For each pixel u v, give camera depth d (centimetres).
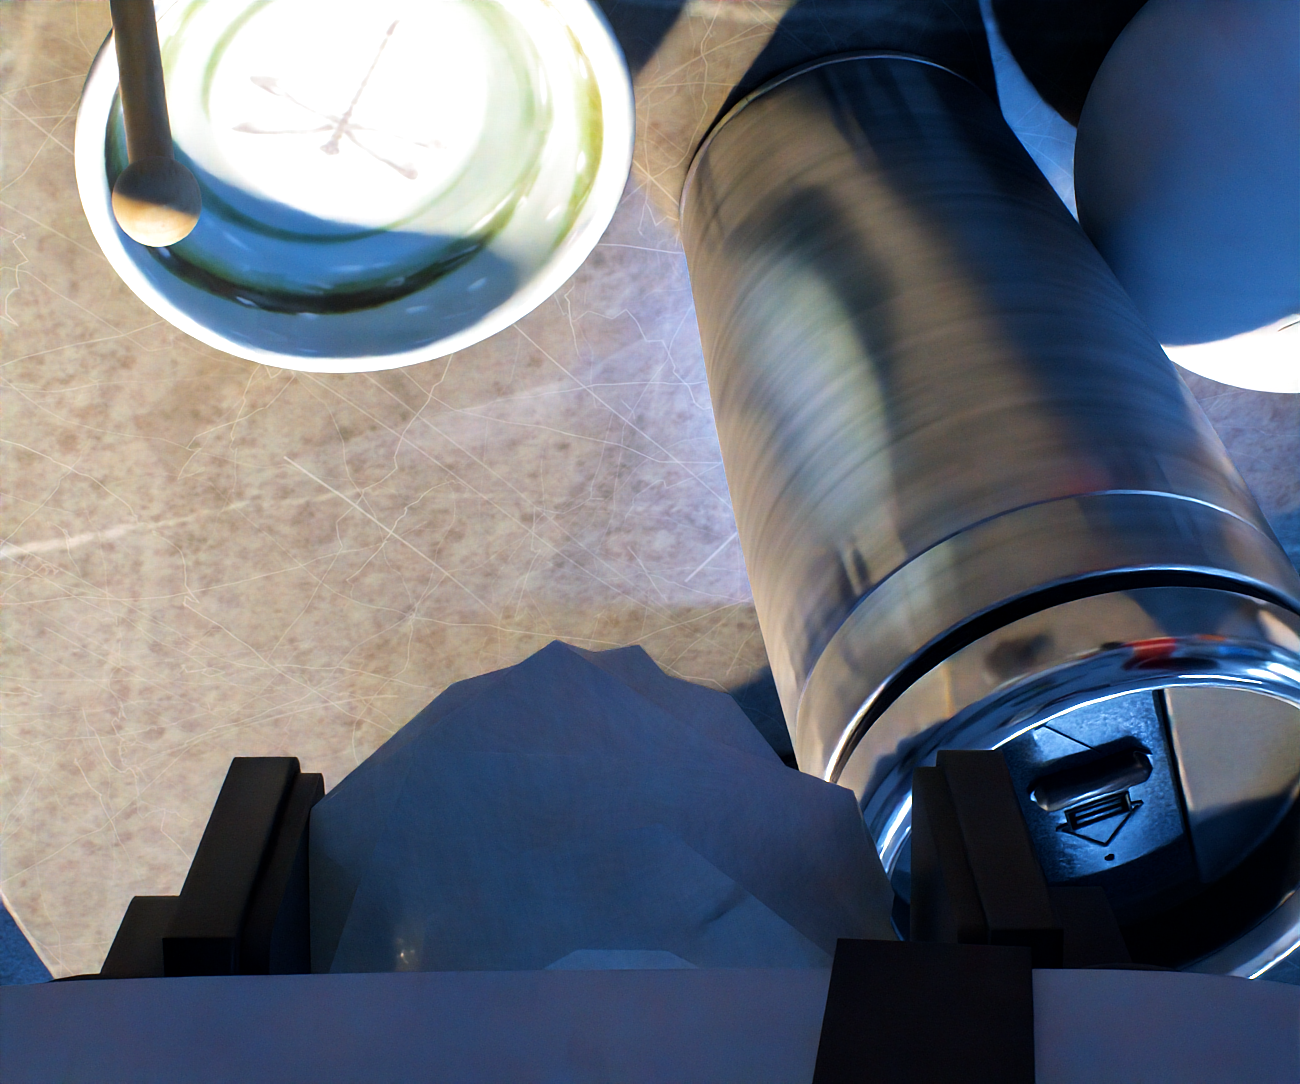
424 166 52.9
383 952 22.6
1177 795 45.2
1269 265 50.3
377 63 51.2
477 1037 15.9
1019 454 44.1
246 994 16.5
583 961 21.5
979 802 22.7
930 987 16.2
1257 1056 15.7
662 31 52.9
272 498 58.4
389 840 22.2
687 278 56.8
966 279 47.6
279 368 56.3
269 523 58.8
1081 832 45.3
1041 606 42.0
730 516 61.1
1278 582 43.2
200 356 55.7
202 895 21.0
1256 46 49.5
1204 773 44.9
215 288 52.7
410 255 53.8
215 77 50.8
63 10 50.4
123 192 40.3
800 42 53.7
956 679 41.6
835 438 46.2
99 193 50.1
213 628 60.4
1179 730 44.2
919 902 23.6
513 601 61.5
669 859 21.7
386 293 53.9
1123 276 52.2
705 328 52.3
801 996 16.4
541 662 22.4
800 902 22.6
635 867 21.5
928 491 44.2
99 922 65.5
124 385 55.9
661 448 59.5
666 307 57.1
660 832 21.5
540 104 52.2
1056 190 57.1
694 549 61.5
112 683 60.8
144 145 41.2
